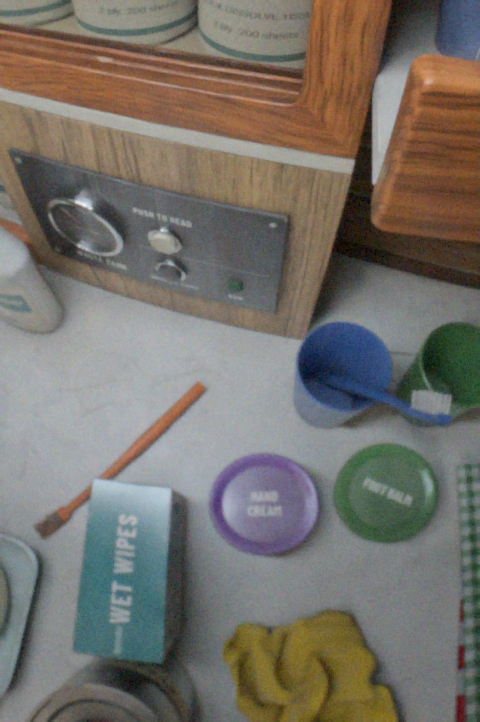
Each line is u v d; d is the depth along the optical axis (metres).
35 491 0.205
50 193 0.299
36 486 0.208
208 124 0.234
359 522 0.189
